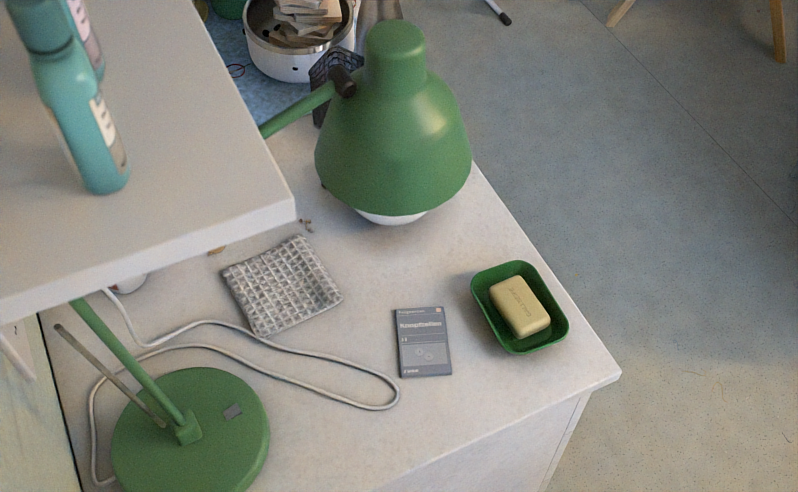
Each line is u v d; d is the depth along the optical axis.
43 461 0.728
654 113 2.407
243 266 0.998
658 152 2.313
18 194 0.422
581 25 2.643
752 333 1.962
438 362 0.925
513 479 1.132
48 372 0.900
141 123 0.455
